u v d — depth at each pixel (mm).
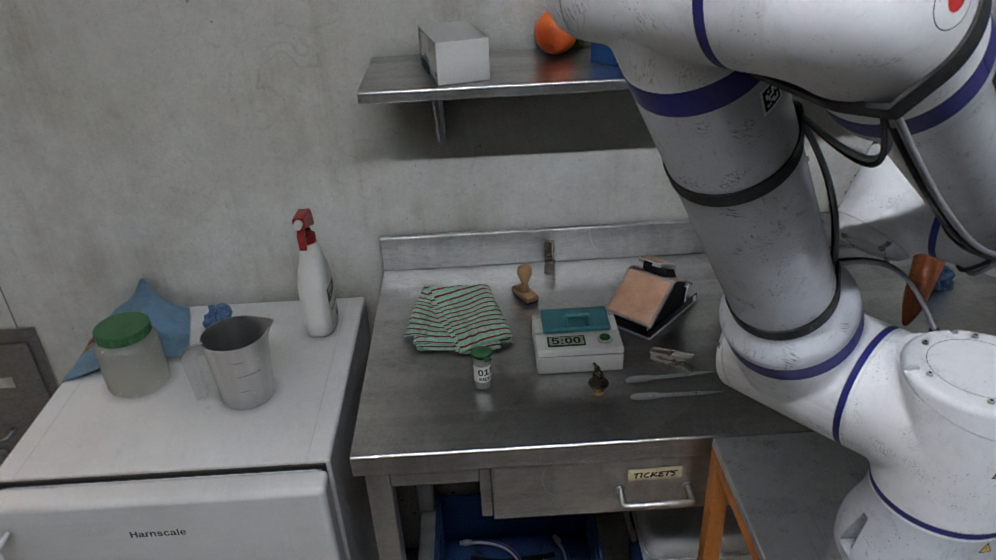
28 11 1388
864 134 528
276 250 1653
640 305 1420
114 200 1579
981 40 458
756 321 825
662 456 1193
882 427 844
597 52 1337
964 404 767
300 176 1570
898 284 1539
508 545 1870
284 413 1345
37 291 1678
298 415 1339
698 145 605
